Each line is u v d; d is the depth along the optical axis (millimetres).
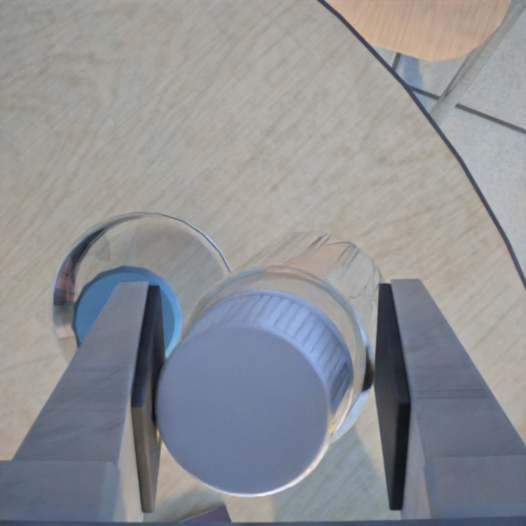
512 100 1277
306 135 529
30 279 525
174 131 527
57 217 525
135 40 526
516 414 532
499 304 532
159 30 526
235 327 167
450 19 828
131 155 526
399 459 166
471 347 531
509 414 532
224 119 527
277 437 168
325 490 529
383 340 181
